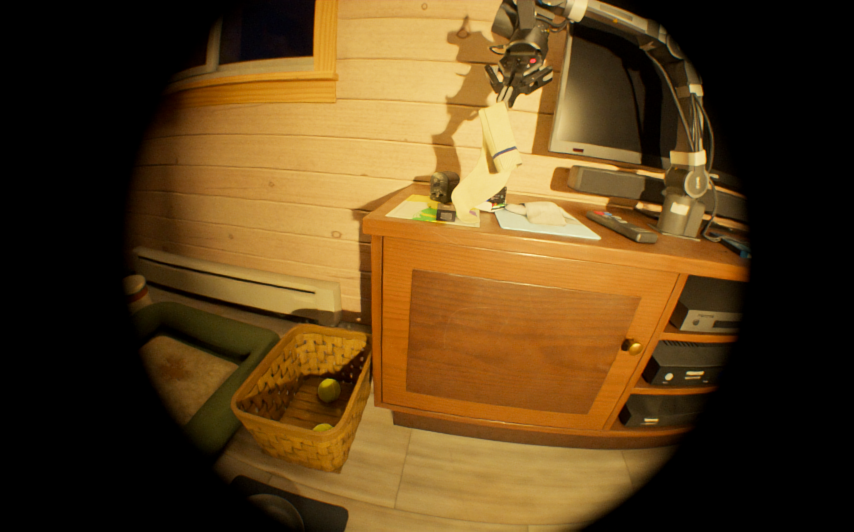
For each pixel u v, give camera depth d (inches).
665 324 19.19
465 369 22.74
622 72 23.78
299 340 31.87
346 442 23.33
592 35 23.01
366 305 43.47
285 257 42.27
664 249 17.96
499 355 21.77
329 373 33.59
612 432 23.83
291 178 37.45
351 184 36.69
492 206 22.70
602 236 19.44
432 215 20.48
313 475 23.04
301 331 31.76
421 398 24.84
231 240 42.59
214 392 24.52
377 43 30.11
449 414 25.27
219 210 40.89
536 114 30.88
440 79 30.81
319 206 38.59
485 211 23.42
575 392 22.28
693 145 18.88
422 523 20.26
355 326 44.51
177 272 43.73
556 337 20.52
